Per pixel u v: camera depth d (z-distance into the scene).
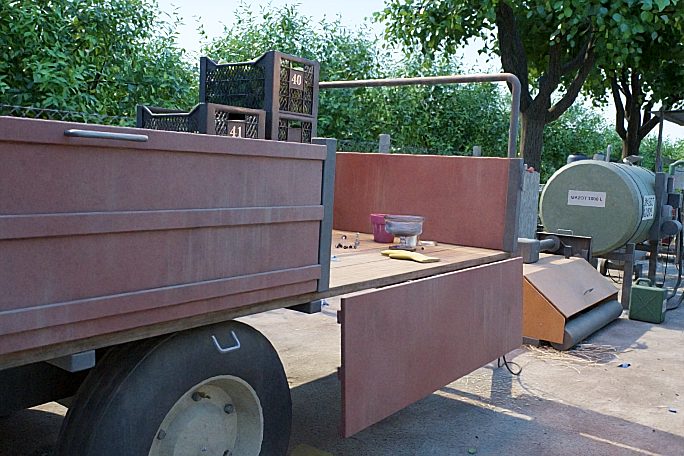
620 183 5.092
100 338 1.238
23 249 1.076
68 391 1.684
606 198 5.161
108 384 1.433
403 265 2.304
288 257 1.624
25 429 2.437
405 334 2.010
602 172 5.170
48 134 1.079
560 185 5.377
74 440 1.409
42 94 6.893
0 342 1.060
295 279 1.636
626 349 4.024
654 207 5.546
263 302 1.601
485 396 3.050
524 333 4.014
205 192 1.384
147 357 1.461
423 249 2.784
